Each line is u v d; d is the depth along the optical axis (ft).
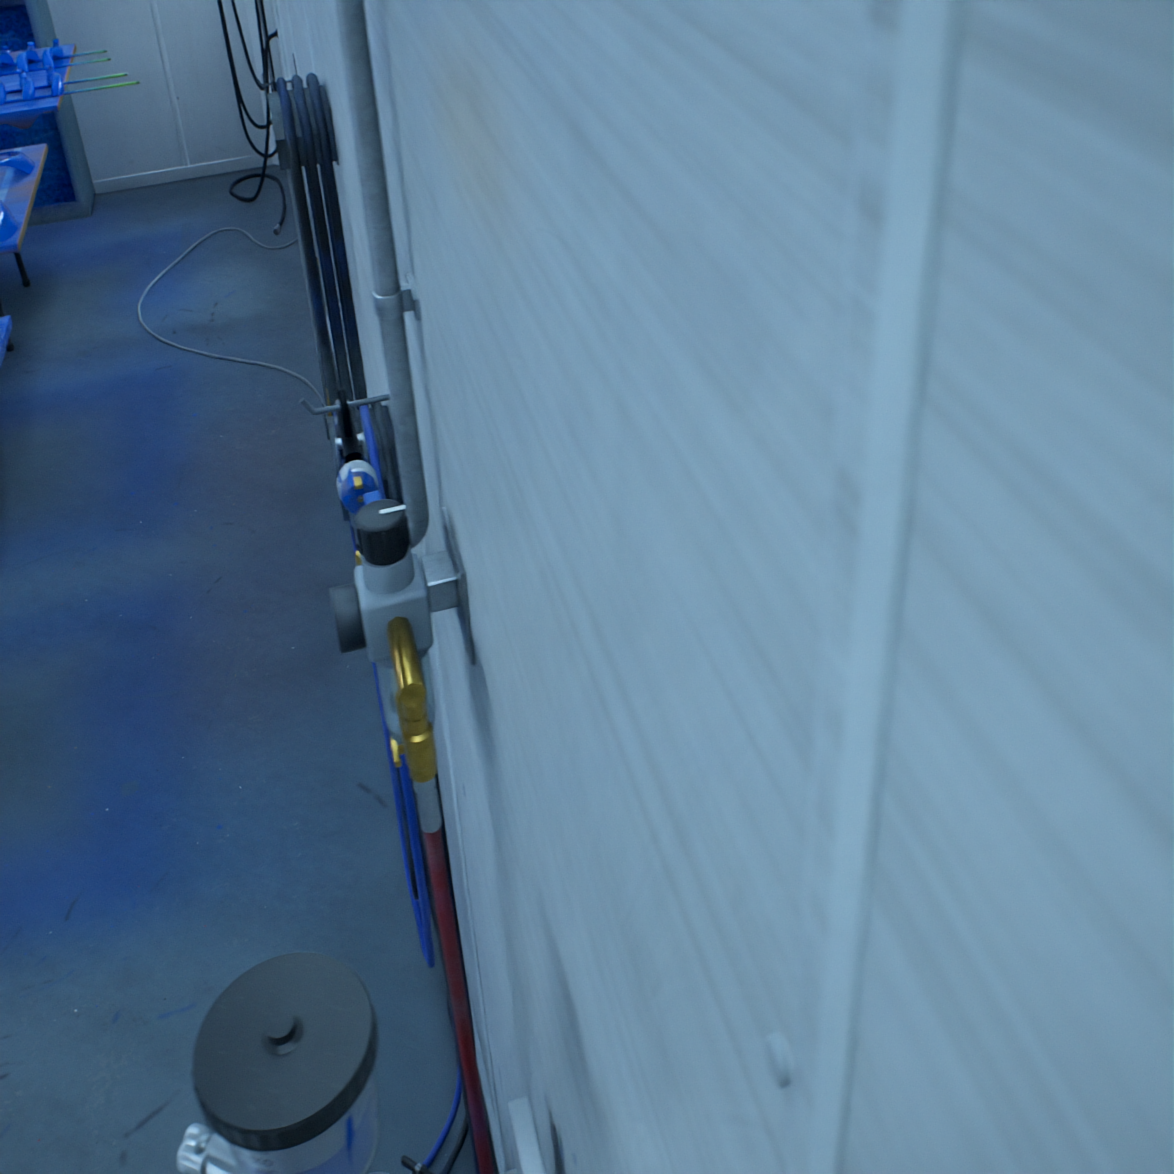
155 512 11.970
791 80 0.681
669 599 1.134
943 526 0.595
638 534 1.210
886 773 0.713
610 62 1.028
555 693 1.925
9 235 10.492
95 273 16.673
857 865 0.759
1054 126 0.459
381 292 3.077
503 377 1.905
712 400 0.912
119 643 10.426
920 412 0.599
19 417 13.642
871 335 0.602
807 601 0.791
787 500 0.795
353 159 4.741
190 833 8.709
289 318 15.190
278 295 15.742
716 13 0.774
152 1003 7.636
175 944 7.972
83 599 10.943
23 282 16.422
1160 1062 0.493
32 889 8.402
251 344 14.695
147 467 12.638
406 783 4.772
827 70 0.636
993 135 0.499
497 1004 4.765
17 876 8.500
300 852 8.509
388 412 5.244
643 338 1.071
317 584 10.899
